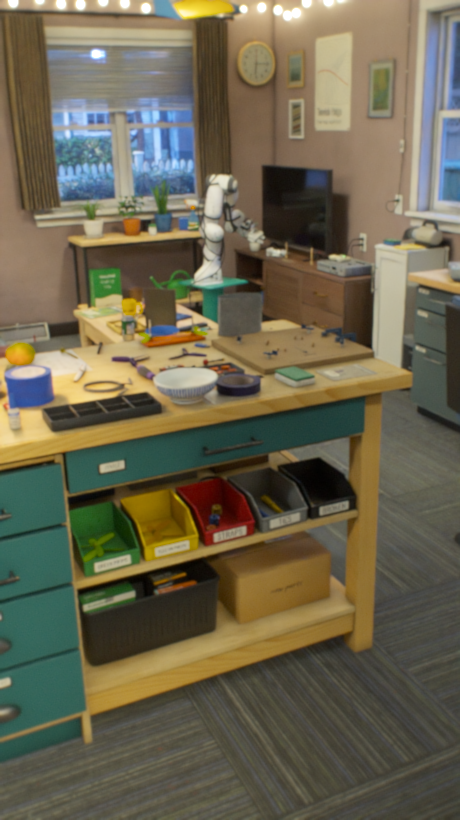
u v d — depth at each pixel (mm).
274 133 6286
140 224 5867
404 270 4565
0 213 5591
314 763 1968
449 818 1804
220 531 2047
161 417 1830
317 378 2077
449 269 3965
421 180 4786
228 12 4798
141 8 5588
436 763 1958
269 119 6234
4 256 5688
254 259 6348
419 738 2038
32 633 1866
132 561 1962
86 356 2327
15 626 1842
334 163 5589
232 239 6401
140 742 2048
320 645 2408
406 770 1940
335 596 2369
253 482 2290
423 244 4604
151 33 5651
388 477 3521
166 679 2108
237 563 2272
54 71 5491
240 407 1907
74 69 5543
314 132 5758
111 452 1815
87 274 5562
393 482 3471
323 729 2077
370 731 2066
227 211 5533
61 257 5862
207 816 1825
